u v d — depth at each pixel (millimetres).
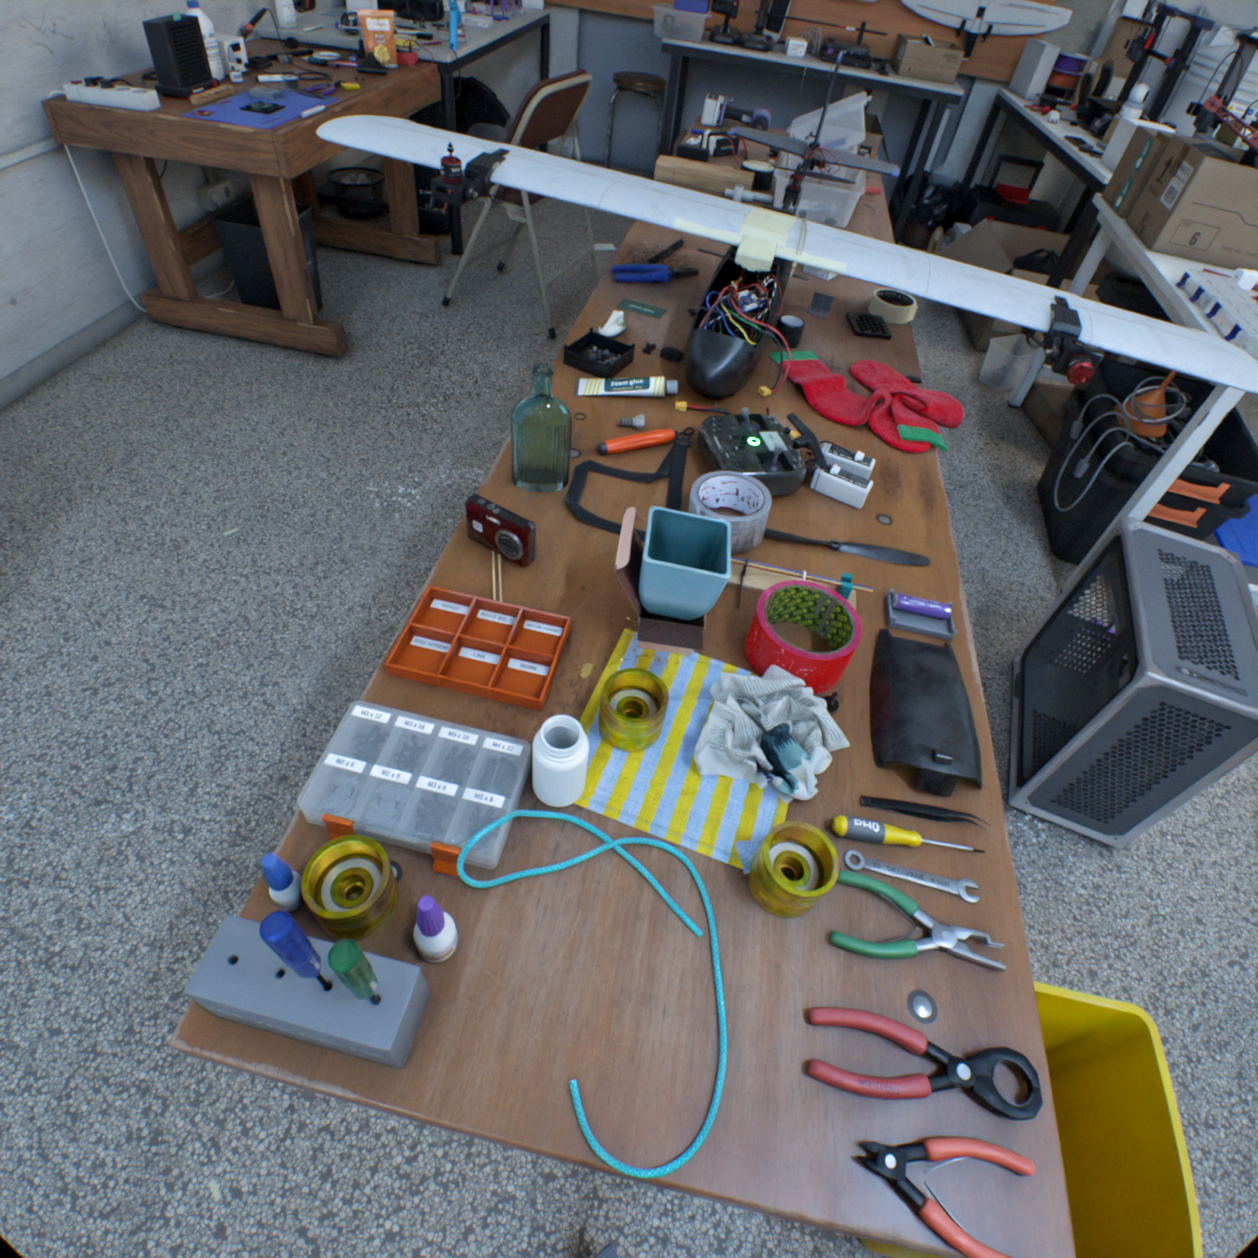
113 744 1385
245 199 2440
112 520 1804
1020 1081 516
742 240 1159
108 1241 895
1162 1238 725
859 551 907
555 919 563
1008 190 3630
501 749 622
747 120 2351
